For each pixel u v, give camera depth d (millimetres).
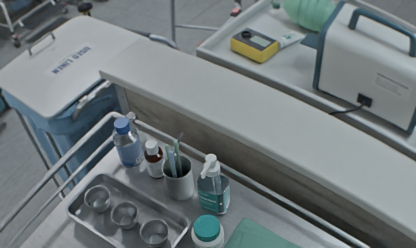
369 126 984
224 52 1191
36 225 2074
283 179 1016
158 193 999
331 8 1116
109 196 952
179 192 954
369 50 870
